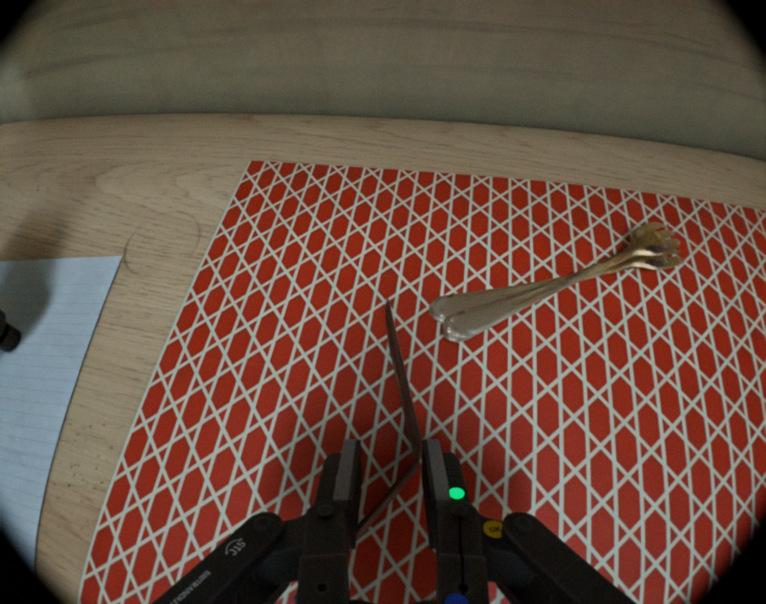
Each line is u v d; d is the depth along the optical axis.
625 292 0.239
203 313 0.252
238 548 0.102
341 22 0.279
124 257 0.284
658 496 0.180
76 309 0.262
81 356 0.243
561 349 0.224
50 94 0.372
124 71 0.340
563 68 0.279
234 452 0.207
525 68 0.286
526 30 0.261
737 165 0.293
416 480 0.195
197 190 0.314
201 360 0.236
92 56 0.327
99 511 0.195
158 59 0.325
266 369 0.230
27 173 0.351
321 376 0.226
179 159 0.336
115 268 0.278
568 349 0.224
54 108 0.390
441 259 0.261
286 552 0.108
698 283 0.238
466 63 0.291
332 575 0.090
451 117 0.337
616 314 0.232
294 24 0.285
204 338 0.243
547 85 0.294
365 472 0.198
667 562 0.164
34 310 0.264
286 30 0.290
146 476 0.202
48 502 0.197
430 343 0.232
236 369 0.231
